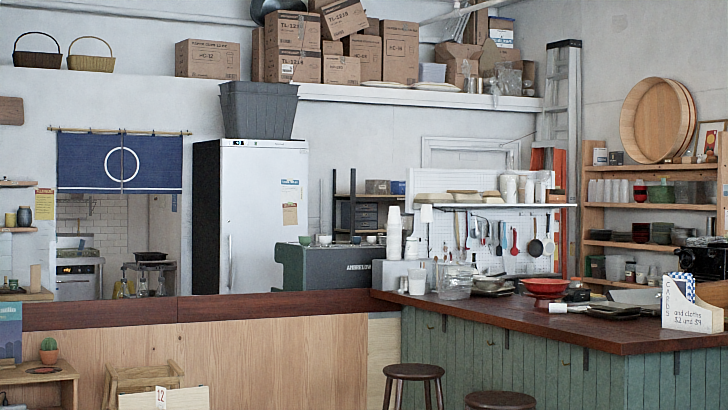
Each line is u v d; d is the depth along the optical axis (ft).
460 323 17.268
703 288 14.537
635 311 14.816
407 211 21.901
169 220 33.200
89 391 16.502
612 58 26.962
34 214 23.353
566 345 14.558
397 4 30.319
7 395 15.816
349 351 18.779
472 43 29.916
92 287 32.909
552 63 29.046
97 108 23.985
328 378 18.583
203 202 24.162
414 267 18.841
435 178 22.143
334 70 26.470
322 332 18.502
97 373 16.557
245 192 23.065
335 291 18.615
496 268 22.983
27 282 23.315
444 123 28.653
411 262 18.807
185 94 25.007
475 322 16.825
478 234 22.425
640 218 25.955
